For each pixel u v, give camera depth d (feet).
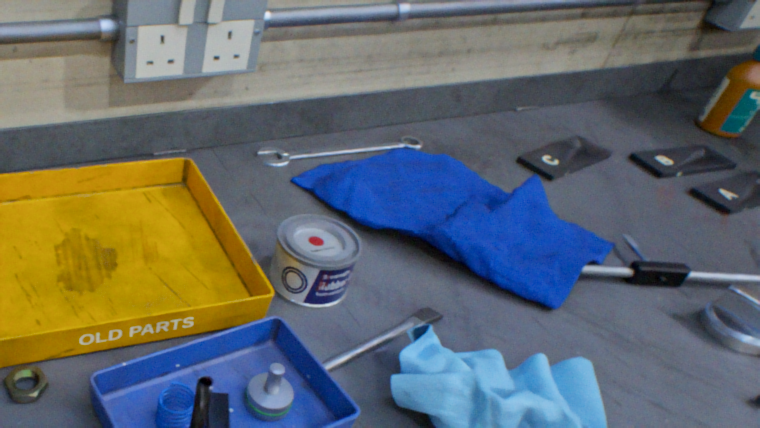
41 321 1.815
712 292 2.189
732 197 2.610
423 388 1.612
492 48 2.838
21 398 1.603
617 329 2.012
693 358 1.946
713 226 2.491
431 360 1.682
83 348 1.734
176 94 2.435
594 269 2.148
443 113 2.940
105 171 2.242
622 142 2.942
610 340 1.973
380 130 2.832
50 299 1.881
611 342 1.967
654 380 1.865
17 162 2.347
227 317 1.826
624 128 3.049
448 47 2.748
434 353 1.696
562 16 2.862
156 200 2.285
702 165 2.788
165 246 2.103
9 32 1.995
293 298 1.959
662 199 2.606
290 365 1.768
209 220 2.195
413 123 2.906
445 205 2.419
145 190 2.323
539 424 1.533
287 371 1.756
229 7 2.113
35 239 2.073
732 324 1.994
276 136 2.688
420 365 1.680
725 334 1.985
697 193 2.632
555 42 2.947
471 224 2.177
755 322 1.964
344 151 2.642
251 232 2.218
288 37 2.448
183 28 2.104
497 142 2.842
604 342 1.964
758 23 3.110
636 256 2.304
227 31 2.165
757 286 2.235
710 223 2.504
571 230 2.335
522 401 1.504
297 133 2.717
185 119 2.480
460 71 2.858
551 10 2.708
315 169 2.523
